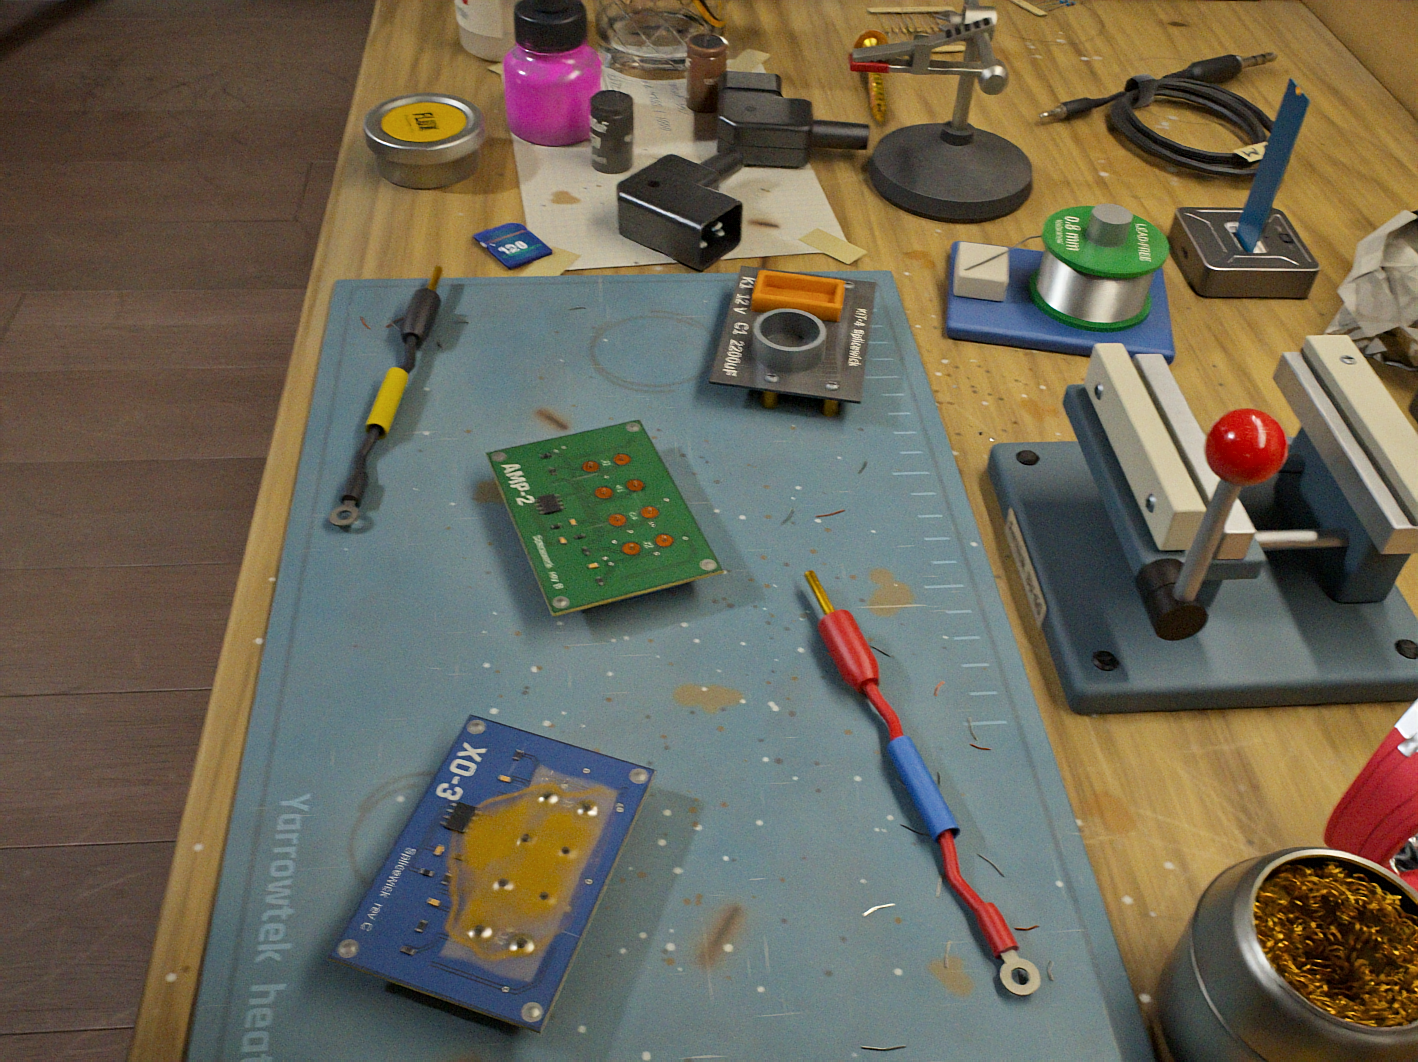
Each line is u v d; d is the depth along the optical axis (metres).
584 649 0.440
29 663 1.447
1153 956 0.372
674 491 0.478
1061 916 0.376
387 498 0.488
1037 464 0.499
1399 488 0.413
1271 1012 0.311
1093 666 0.429
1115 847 0.397
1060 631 0.440
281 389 1.803
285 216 2.115
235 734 0.413
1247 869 0.336
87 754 1.365
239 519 1.620
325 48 2.550
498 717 0.418
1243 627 0.443
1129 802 0.409
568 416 0.526
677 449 0.514
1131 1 0.854
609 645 0.442
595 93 0.653
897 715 0.425
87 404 1.764
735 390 0.542
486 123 0.701
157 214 2.104
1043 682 0.442
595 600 0.439
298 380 0.540
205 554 1.576
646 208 0.603
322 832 0.386
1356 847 0.365
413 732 0.413
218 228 2.082
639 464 0.488
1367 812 0.358
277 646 0.435
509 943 0.350
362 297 0.578
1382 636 0.443
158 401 1.774
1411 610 0.453
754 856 0.386
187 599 1.523
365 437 0.512
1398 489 0.413
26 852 1.281
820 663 0.440
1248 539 0.403
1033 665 0.447
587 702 0.424
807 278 0.566
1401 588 0.480
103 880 1.263
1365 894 0.335
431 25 0.784
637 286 0.593
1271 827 0.404
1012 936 0.364
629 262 0.610
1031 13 0.833
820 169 0.680
